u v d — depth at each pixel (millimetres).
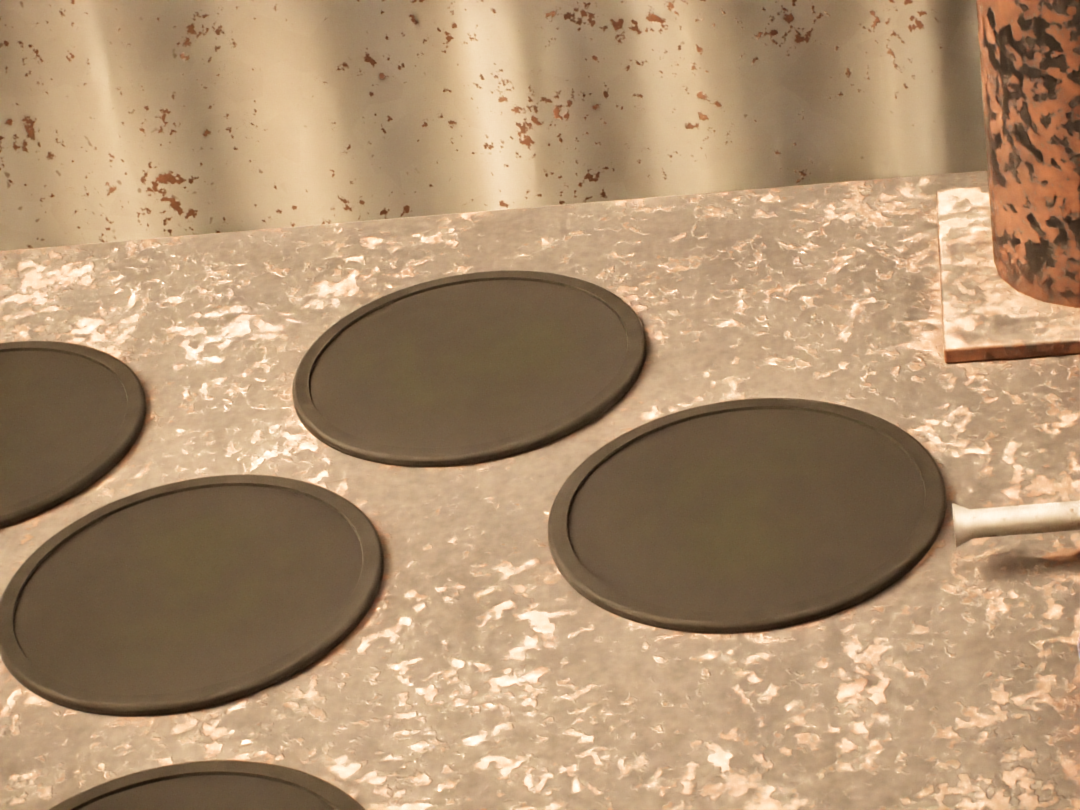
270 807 627
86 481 756
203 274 851
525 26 919
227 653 679
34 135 969
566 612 677
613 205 850
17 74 957
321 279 837
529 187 953
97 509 741
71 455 768
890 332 764
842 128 938
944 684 632
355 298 824
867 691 634
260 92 951
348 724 652
